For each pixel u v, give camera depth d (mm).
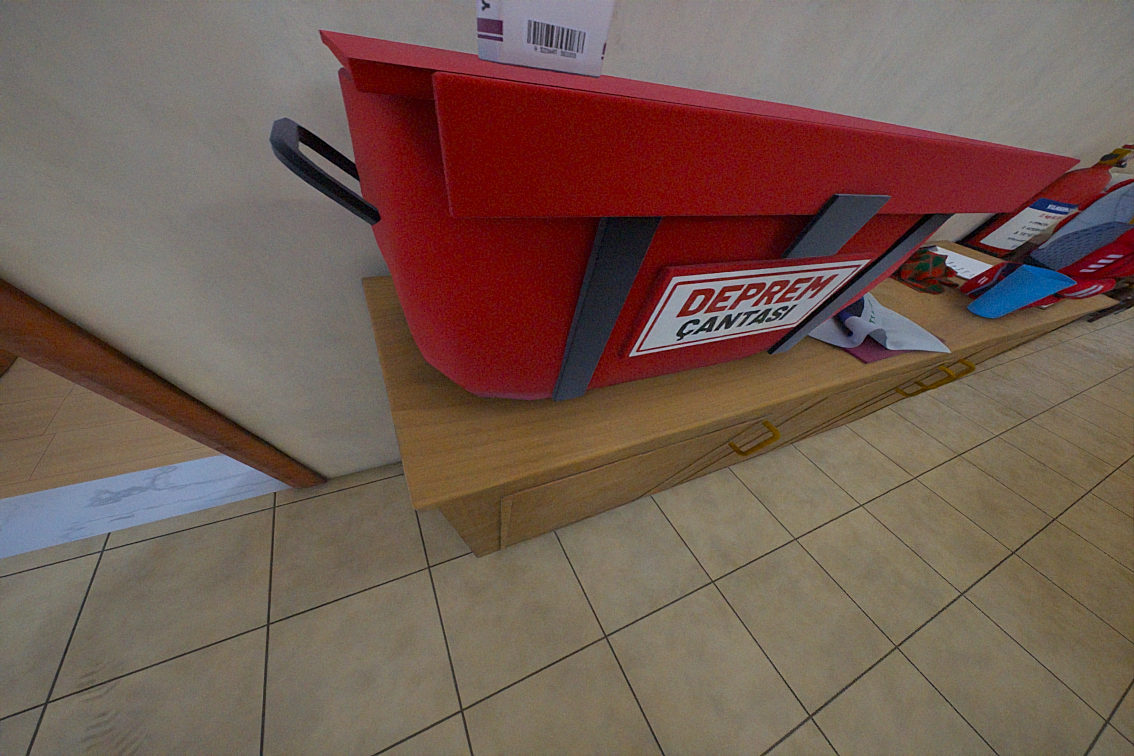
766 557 965
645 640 789
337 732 629
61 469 901
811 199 179
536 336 224
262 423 663
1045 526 1163
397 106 124
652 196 142
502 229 155
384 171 150
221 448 669
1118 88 686
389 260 237
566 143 112
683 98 156
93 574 751
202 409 562
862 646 835
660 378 374
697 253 203
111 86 261
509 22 171
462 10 290
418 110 121
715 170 142
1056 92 633
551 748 648
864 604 907
